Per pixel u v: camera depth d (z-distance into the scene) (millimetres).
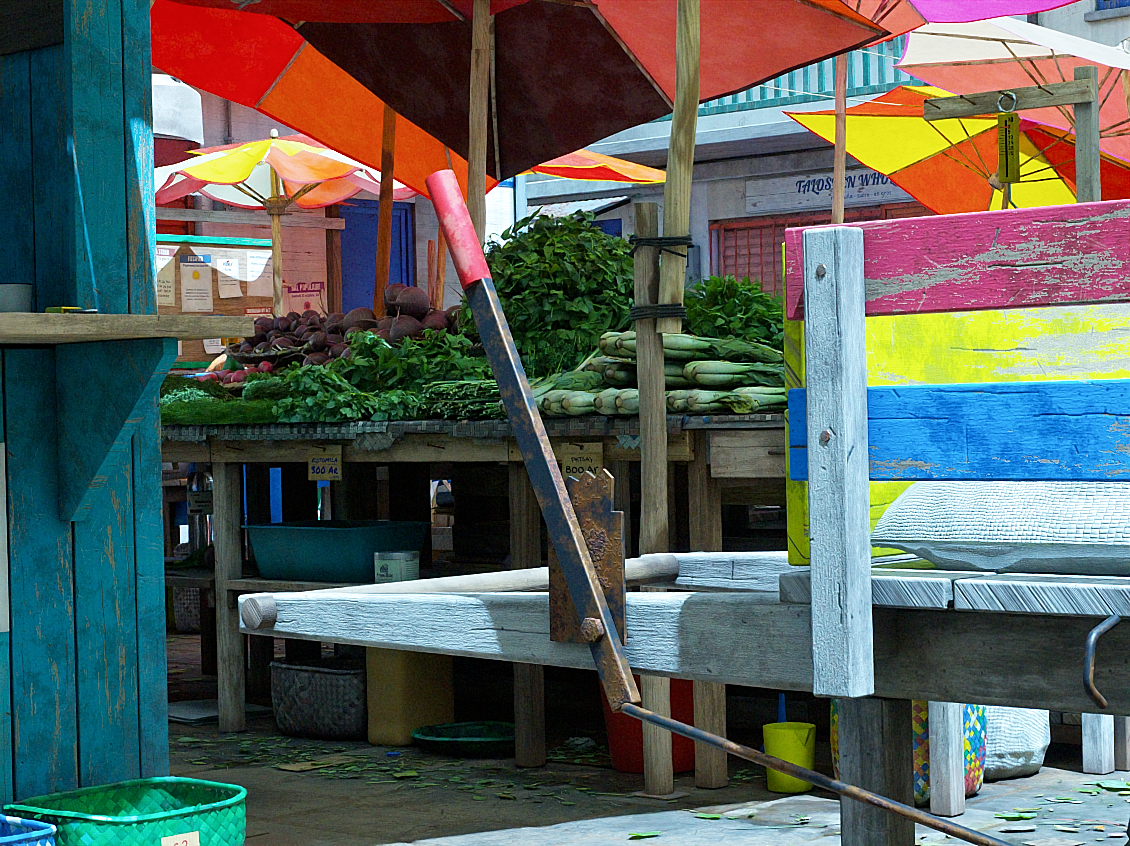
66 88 3773
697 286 5563
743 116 18165
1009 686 1799
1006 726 4559
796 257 1859
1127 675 1731
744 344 4928
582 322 5738
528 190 19613
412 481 5946
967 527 1855
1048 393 1709
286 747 5266
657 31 7335
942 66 11946
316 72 8780
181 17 8512
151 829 3476
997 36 10965
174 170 11467
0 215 4156
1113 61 10337
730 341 4927
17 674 3670
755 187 18067
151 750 3867
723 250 18350
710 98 7427
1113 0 16044
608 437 4695
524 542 4888
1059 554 1796
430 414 5068
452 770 4869
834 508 1800
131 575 3841
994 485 1861
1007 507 1840
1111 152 12043
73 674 3751
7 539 3667
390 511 5941
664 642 2030
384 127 8359
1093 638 1647
